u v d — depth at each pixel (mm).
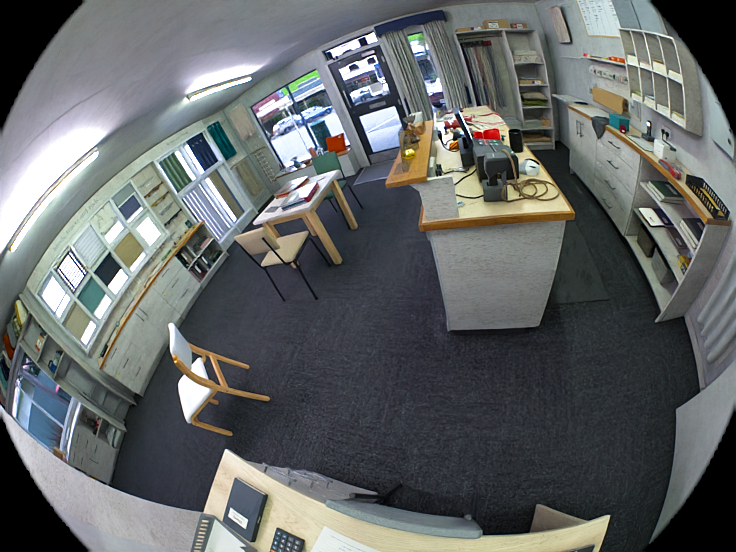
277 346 2005
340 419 1373
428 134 1109
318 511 465
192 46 885
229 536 391
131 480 1140
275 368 1839
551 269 899
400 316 1787
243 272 3215
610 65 793
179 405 1851
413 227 2490
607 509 312
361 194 3516
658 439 356
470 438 1032
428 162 852
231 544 364
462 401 1199
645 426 489
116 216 2186
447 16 2008
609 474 469
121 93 712
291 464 1217
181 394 1343
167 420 1739
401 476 1007
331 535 398
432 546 316
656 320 795
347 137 4013
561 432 815
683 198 552
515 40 1936
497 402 1109
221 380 1409
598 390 839
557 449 764
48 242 1044
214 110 3432
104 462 1123
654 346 728
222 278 3378
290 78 3282
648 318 859
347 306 2050
